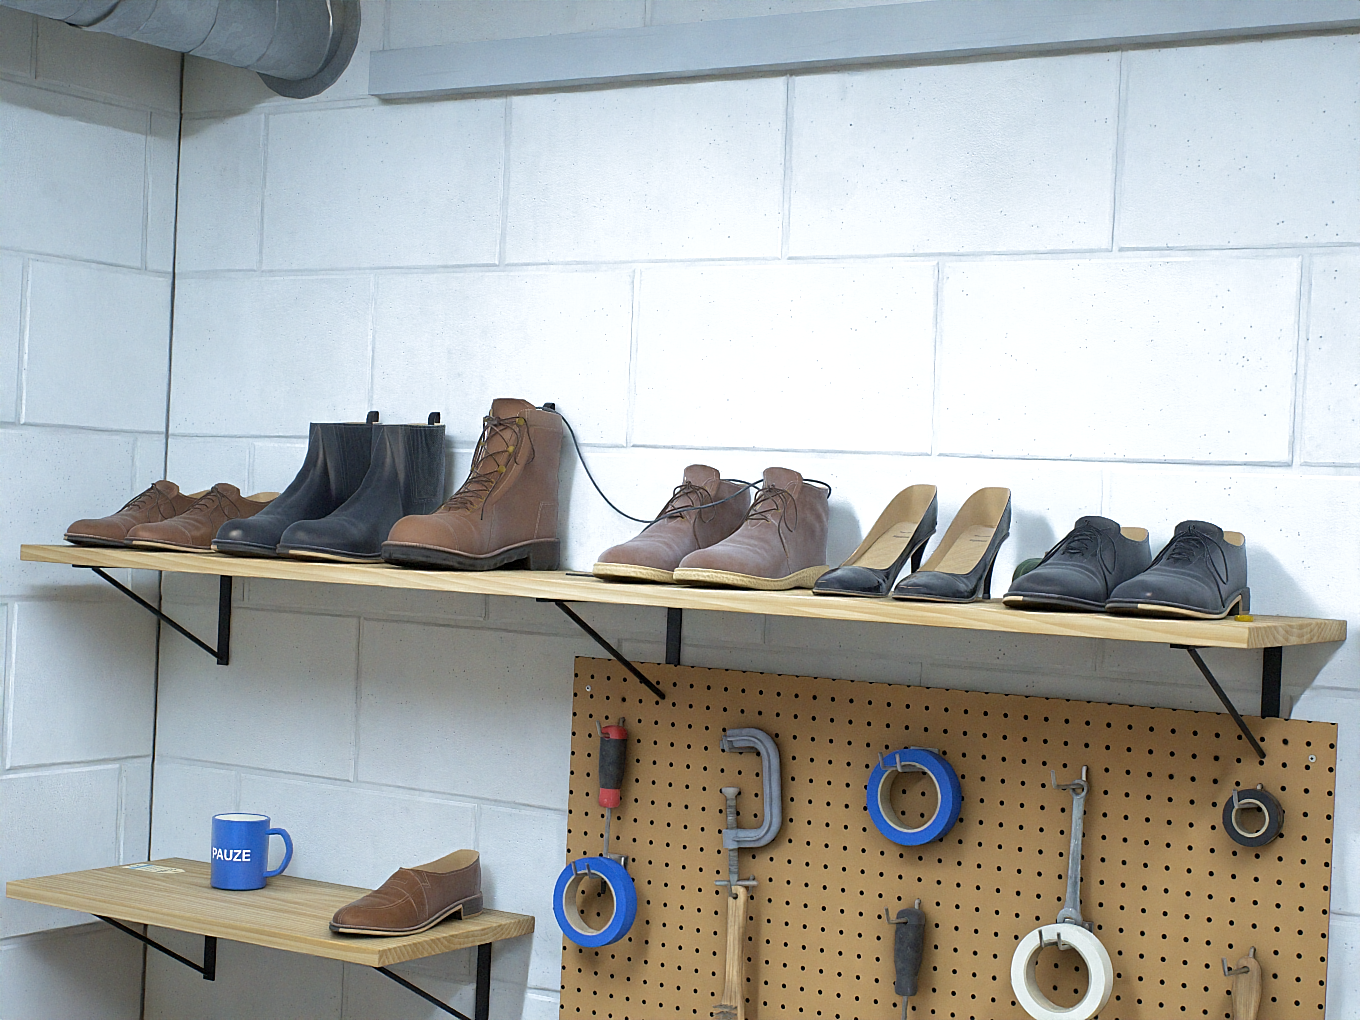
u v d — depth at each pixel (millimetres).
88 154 3298
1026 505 2696
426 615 3176
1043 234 2692
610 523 3012
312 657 3285
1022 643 2695
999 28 2681
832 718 2803
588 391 3036
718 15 2939
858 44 2781
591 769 2993
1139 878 2588
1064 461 2675
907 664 2775
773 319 2886
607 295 3023
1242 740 2528
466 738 3133
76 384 3296
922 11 2735
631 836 2958
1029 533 2694
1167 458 2604
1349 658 2489
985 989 2687
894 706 2758
